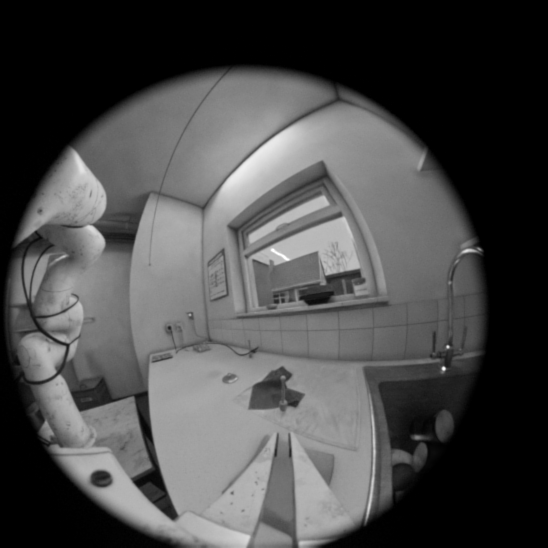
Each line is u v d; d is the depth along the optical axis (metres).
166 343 0.895
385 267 0.237
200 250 1.227
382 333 0.261
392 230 0.178
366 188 0.186
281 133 0.299
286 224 0.654
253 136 0.366
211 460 0.106
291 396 0.253
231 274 0.882
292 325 0.554
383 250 0.228
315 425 0.155
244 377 0.431
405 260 0.168
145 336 0.764
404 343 0.188
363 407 0.140
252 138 0.387
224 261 0.916
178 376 0.447
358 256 0.396
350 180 0.219
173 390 0.334
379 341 0.268
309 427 0.156
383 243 0.221
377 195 0.166
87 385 0.472
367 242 0.310
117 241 0.999
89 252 0.094
